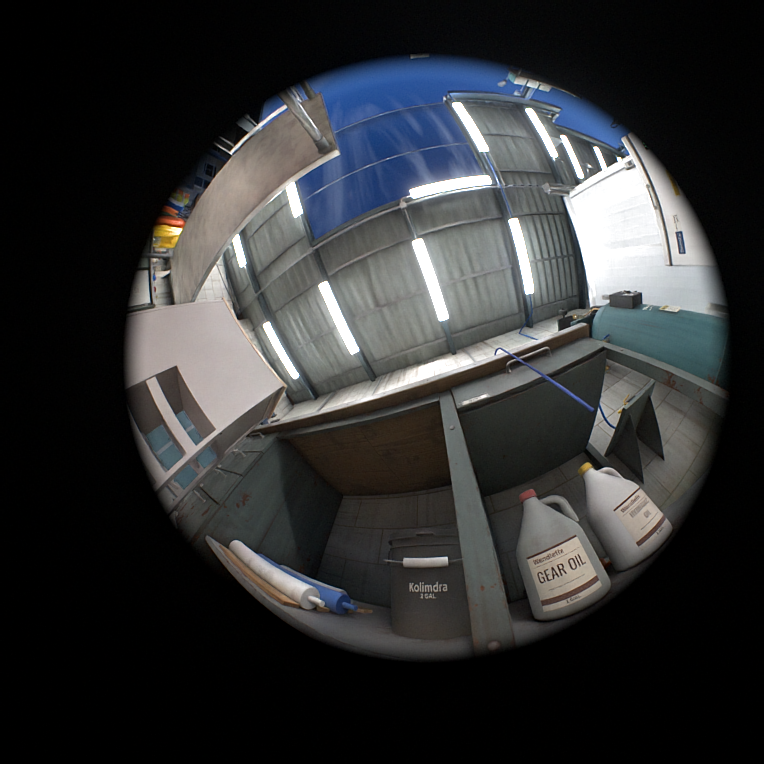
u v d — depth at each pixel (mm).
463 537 153
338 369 3066
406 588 138
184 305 241
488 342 2811
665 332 363
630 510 99
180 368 195
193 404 230
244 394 420
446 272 2441
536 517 213
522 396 429
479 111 966
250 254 1871
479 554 123
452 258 2355
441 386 572
